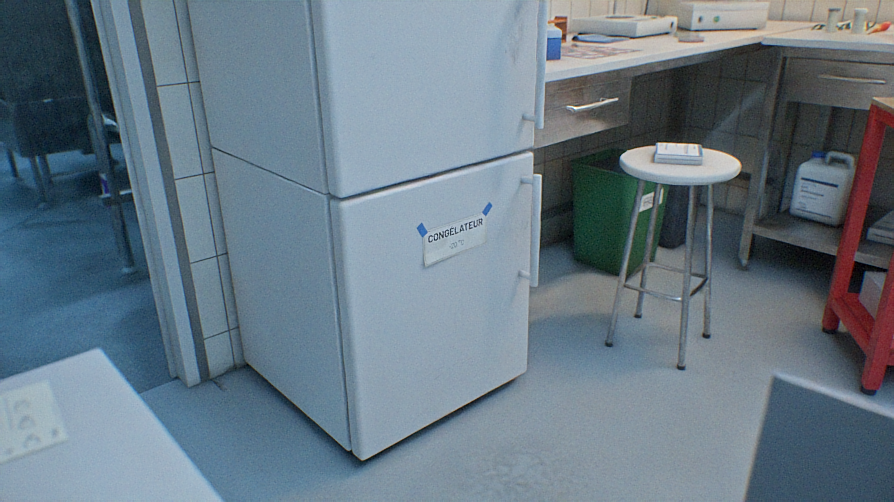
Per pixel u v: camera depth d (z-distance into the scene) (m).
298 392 1.883
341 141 1.389
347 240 1.470
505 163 1.729
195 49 1.779
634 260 2.755
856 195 2.118
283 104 1.501
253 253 1.859
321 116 1.416
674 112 3.434
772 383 0.641
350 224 1.463
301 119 1.459
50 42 3.444
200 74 1.799
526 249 1.882
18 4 3.319
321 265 1.573
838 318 2.277
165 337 2.082
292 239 1.652
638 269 2.271
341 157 1.400
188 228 1.941
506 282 1.865
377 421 1.688
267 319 1.911
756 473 0.671
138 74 1.742
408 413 1.754
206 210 1.961
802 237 2.565
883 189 2.862
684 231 3.006
